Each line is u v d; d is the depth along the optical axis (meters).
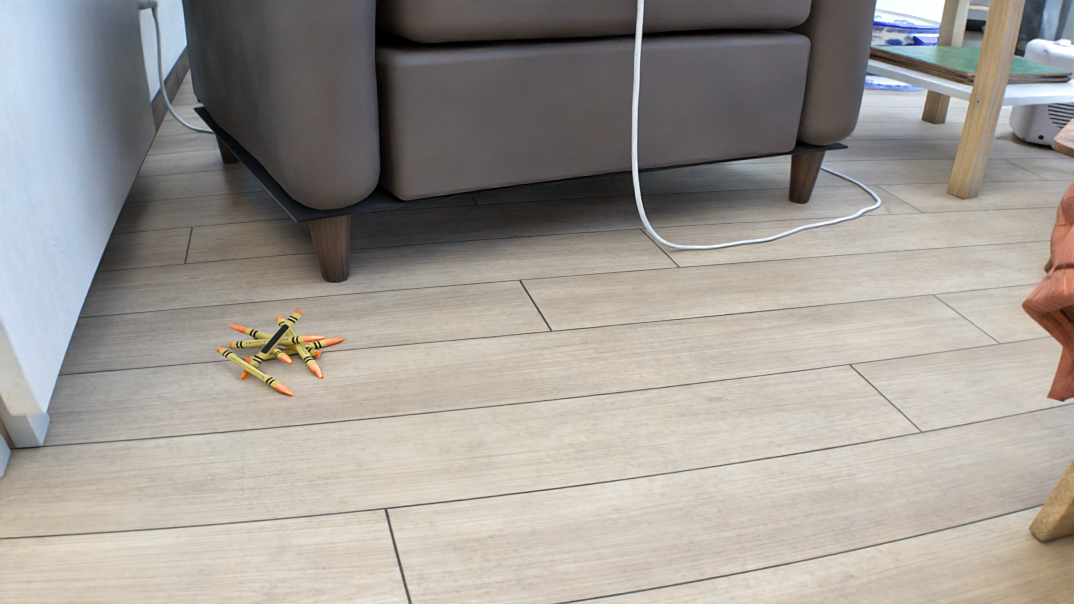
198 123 1.562
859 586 0.556
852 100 1.073
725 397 0.770
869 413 0.748
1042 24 2.561
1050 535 0.577
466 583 0.560
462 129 0.883
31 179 0.617
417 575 0.565
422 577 0.564
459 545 0.594
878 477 0.666
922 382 0.794
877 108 1.776
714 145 1.041
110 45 0.925
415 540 0.597
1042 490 0.644
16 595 0.516
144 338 0.840
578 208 1.174
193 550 0.575
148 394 0.751
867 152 1.467
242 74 0.881
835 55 1.031
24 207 0.596
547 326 0.881
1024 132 1.563
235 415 0.727
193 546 0.578
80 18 0.779
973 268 1.035
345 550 0.585
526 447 0.700
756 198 1.230
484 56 0.847
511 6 0.809
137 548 0.572
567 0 0.830
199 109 1.290
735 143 1.054
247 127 0.936
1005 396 0.772
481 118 0.884
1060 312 0.475
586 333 0.869
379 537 0.598
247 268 0.990
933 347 0.855
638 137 0.984
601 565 0.578
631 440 0.711
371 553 0.583
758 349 0.847
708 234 1.104
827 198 1.242
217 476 0.652
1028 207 1.252
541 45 0.876
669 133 1.000
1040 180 1.382
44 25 0.653
